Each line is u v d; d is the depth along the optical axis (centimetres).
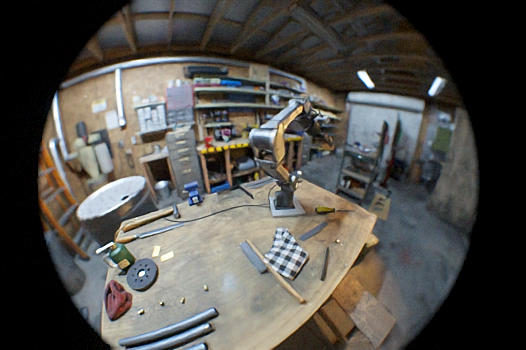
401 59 98.8
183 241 44.7
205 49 165.0
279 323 21.5
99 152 112.8
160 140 193.2
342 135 465.5
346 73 294.0
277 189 81.5
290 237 45.8
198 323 20.2
